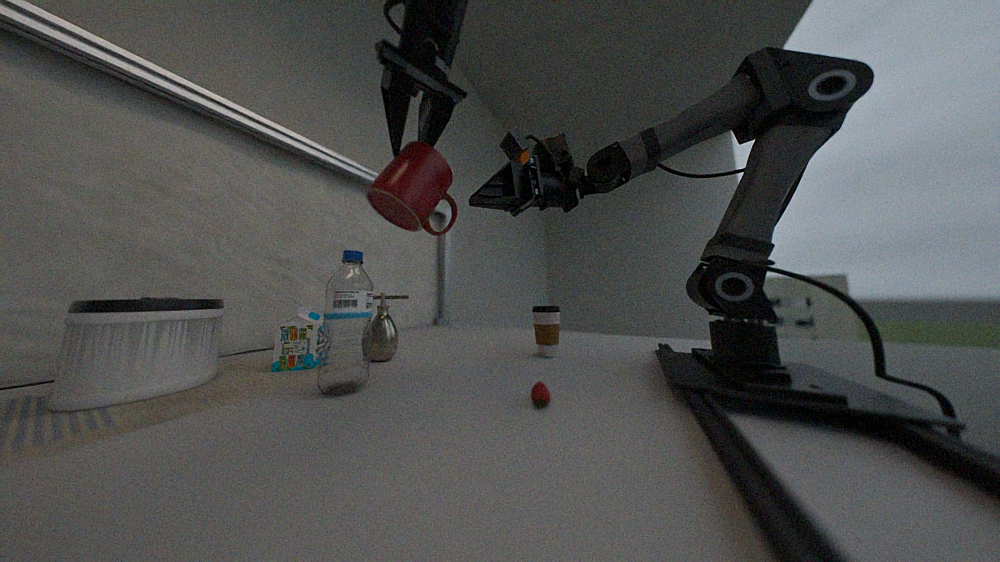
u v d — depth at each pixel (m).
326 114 0.867
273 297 0.618
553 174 0.417
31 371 0.362
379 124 1.059
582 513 0.136
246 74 0.684
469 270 1.596
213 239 0.524
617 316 2.651
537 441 0.204
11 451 0.197
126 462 0.183
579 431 0.219
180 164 0.492
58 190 0.387
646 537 0.122
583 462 0.178
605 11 1.325
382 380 0.359
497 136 2.103
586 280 2.859
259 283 0.598
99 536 0.125
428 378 0.366
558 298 3.014
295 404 0.280
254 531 0.127
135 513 0.139
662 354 0.400
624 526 0.128
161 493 0.153
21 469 0.176
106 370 0.279
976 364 2.922
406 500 0.146
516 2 1.281
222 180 0.543
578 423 0.232
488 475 0.166
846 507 0.138
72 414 0.260
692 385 0.262
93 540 0.123
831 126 0.276
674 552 0.115
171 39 0.571
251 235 0.587
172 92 0.461
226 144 0.552
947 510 0.136
